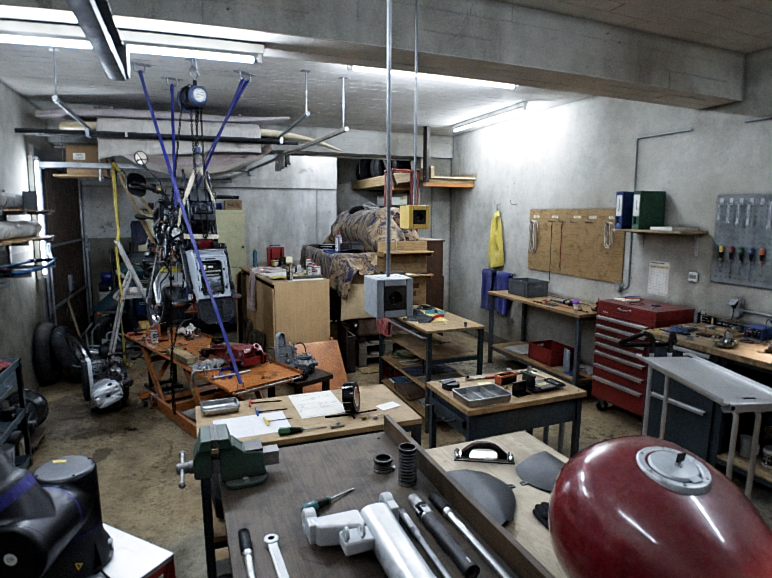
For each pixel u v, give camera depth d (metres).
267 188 8.385
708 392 2.284
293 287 5.088
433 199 7.560
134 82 4.387
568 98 4.990
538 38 2.845
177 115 5.113
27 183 4.883
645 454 1.225
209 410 2.161
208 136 4.980
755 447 2.263
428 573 1.070
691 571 0.991
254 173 8.243
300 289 5.123
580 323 4.525
